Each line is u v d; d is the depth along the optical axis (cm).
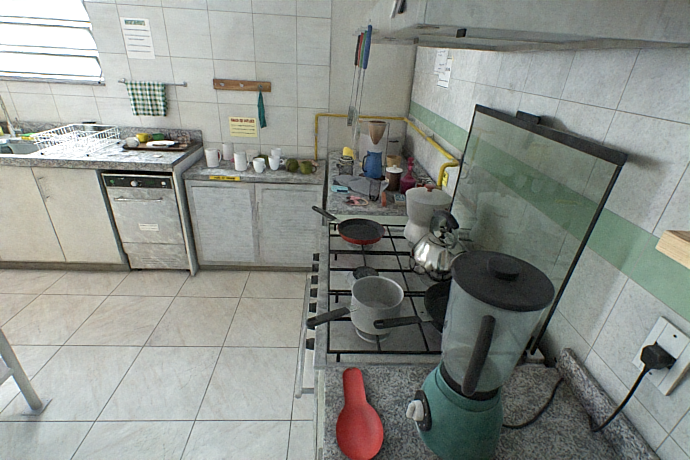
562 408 76.9
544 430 72.0
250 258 260.5
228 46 238.7
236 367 186.1
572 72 86.9
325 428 69.8
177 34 234.2
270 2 228.0
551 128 94.4
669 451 60.0
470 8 48.7
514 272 50.8
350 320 96.4
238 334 207.7
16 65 246.2
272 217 246.2
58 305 221.7
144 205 230.6
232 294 241.2
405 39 120.9
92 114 255.5
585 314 80.1
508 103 117.5
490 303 48.2
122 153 227.8
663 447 61.0
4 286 235.5
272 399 170.2
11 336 196.7
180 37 235.1
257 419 160.5
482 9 48.8
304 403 169.2
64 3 228.5
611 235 73.5
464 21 49.4
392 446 67.3
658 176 63.5
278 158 241.6
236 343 201.3
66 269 255.1
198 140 265.1
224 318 219.4
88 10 225.9
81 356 187.0
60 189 220.7
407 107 263.2
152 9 227.1
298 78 250.0
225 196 237.3
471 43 120.8
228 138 267.7
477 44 122.6
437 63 195.8
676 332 58.6
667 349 60.1
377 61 247.6
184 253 249.0
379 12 87.7
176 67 243.4
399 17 61.5
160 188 225.6
